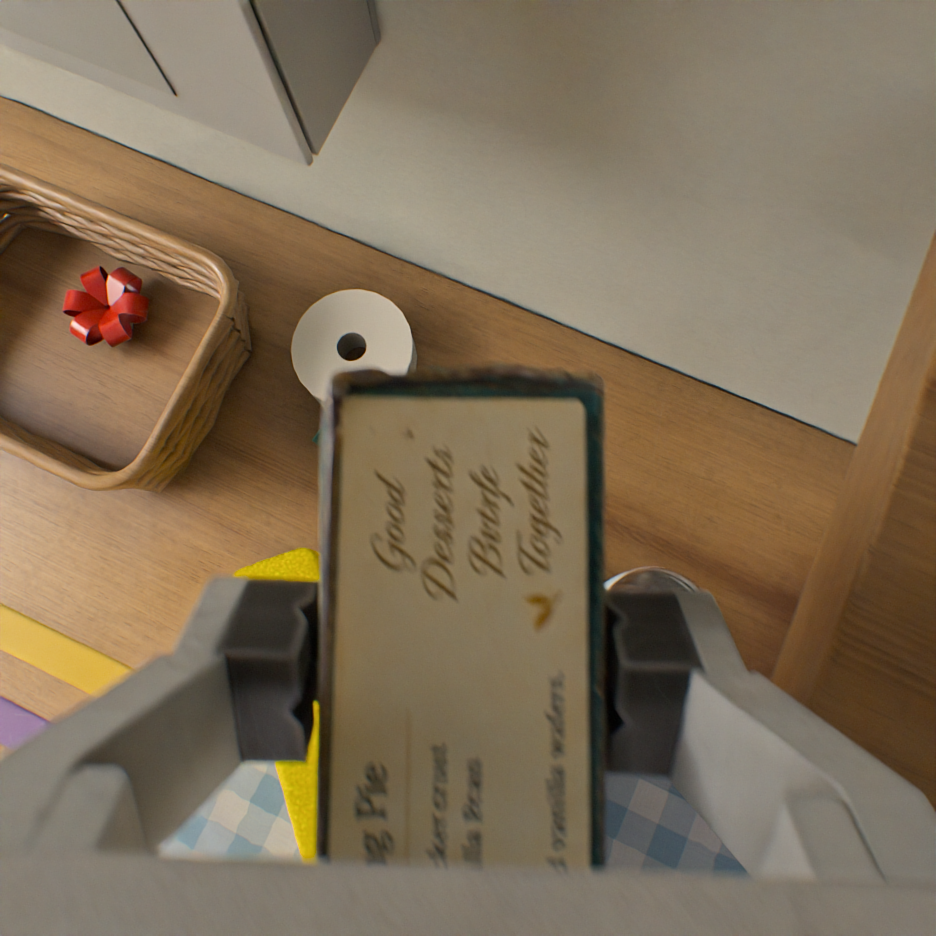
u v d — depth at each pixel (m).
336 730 0.087
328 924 0.052
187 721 0.085
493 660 0.089
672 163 0.319
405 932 0.052
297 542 0.502
